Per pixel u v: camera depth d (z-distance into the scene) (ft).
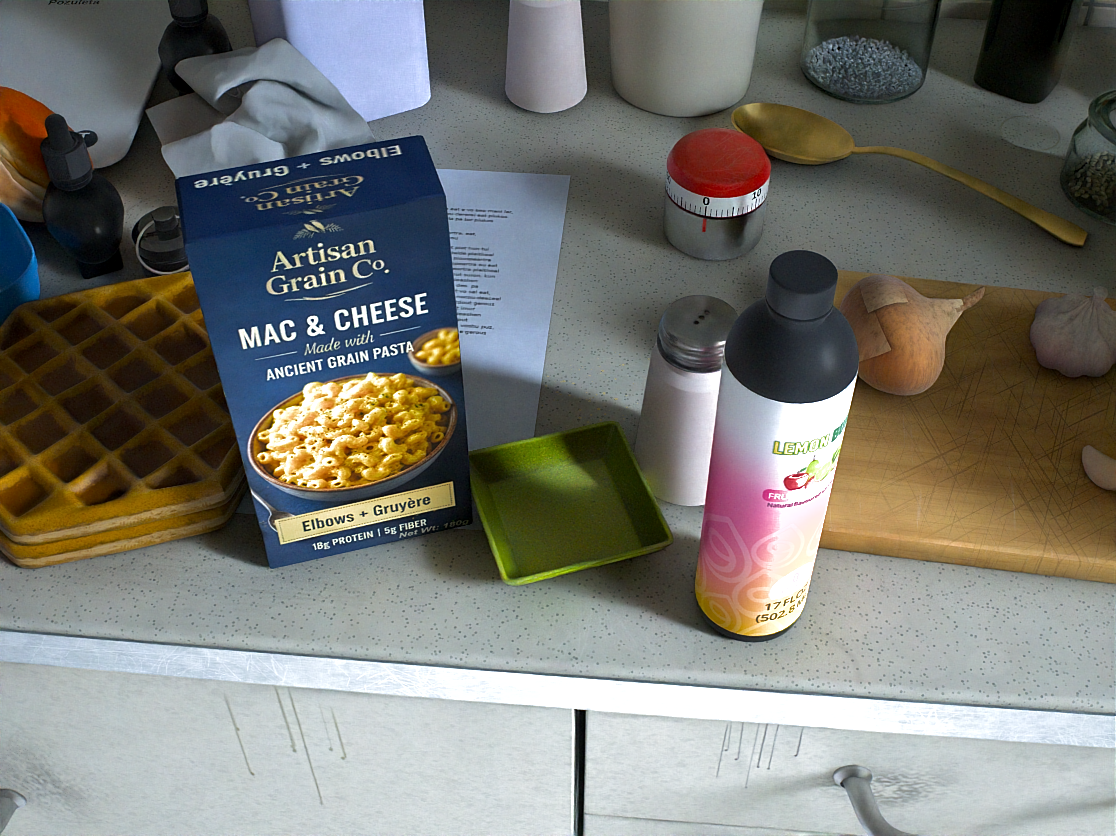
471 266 2.719
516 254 2.743
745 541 1.924
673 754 2.362
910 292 2.288
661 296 2.659
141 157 2.982
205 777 2.593
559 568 2.124
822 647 2.104
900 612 2.147
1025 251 2.747
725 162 2.617
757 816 2.500
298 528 2.147
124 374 2.375
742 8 2.894
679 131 3.034
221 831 2.761
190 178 1.793
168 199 2.879
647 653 2.099
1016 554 2.164
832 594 2.172
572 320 2.613
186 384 2.330
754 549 1.929
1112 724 2.055
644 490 2.242
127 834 2.817
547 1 2.887
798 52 3.254
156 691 2.372
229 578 2.200
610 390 2.485
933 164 2.808
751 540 1.917
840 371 1.702
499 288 2.673
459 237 2.781
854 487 2.256
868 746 2.285
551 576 2.135
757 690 2.075
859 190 2.885
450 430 2.082
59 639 2.156
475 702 2.296
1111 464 2.228
